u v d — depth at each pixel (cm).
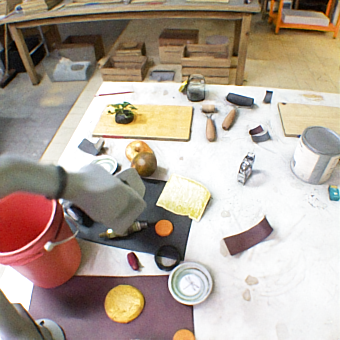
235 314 56.1
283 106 101.0
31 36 333.4
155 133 93.8
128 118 96.8
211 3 206.1
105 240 69.5
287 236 67.5
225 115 101.0
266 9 394.9
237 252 64.3
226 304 57.6
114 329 55.1
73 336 54.1
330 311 54.3
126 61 295.5
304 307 55.6
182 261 64.9
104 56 327.6
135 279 62.3
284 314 55.1
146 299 59.2
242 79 255.4
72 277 63.2
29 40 322.1
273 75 278.8
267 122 97.4
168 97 110.6
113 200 38.6
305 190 76.6
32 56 315.3
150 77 278.5
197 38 290.7
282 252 64.8
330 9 359.8
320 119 95.2
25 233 64.5
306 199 74.5
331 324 52.5
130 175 63.8
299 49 321.2
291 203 74.0
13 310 38.8
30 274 53.8
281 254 64.4
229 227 70.3
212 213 73.4
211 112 101.4
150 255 66.4
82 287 61.5
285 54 311.7
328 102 104.6
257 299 57.8
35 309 58.1
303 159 74.5
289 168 82.4
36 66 325.7
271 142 90.4
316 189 76.5
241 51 234.7
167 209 74.7
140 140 90.0
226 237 66.6
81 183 35.3
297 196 75.4
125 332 54.7
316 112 98.0
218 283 60.9
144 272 63.6
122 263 65.3
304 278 60.0
